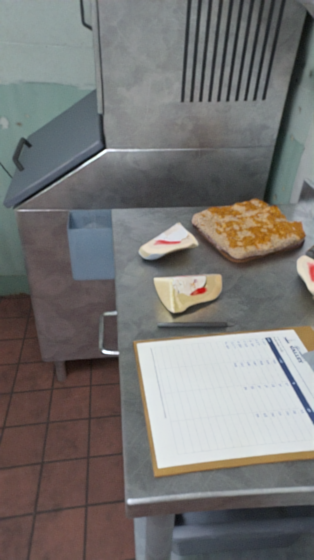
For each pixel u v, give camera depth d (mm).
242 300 812
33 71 1625
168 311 779
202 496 515
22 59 1602
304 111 1165
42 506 1371
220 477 532
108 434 1565
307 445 566
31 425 1592
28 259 1359
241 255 903
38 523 1335
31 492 1404
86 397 1693
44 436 1556
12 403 1668
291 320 770
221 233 954
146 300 804
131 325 745
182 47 1061
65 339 1579
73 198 1252
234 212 1036
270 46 1085
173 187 1267
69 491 1406
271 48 1088
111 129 1150
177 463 537
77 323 1540
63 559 1265
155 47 1055
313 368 669
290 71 1123
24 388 1725
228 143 1209
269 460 548
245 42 1072
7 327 2009
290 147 1247
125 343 709
